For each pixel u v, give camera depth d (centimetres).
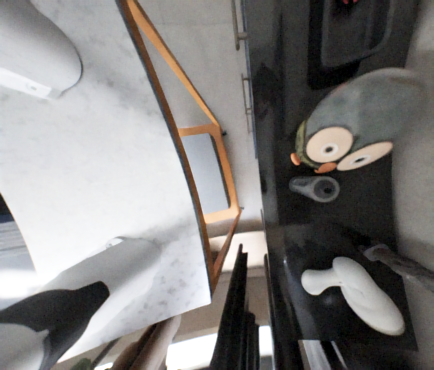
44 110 32.0
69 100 31.7
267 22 25.3
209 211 88.4
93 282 26.0
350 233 29.2
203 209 88.3
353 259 29.7
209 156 84.5
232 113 112.2
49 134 32.4
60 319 22.3
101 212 34.1
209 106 111.8
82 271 27.0
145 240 34.6
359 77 16.2
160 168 33.0
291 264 30.0
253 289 108.7
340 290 30.4
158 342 46.4
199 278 35.9
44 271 35.3
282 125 26.9
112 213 34.1
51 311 22.2
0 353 19.5
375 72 15.7
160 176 33.2
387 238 29.2
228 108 111.8
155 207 34.0
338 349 32.7
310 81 26.1
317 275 27.7
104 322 27.9
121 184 33.4
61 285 25.1
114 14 30.2
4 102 31.9
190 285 36.0
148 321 36.7
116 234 34.6
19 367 20.0
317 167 21.0
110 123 32.0
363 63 25.9
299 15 25.3
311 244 29.5
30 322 21.1
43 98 31.8
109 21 30.3
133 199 33.8
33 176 33.3
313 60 25.8
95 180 33.3
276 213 28.9
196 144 83.7
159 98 32.7
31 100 31.8
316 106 18.6
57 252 34.9
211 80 110.0
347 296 26.4
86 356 95.2
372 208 28.6
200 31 107.4
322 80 26.1
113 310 28.5
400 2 25.3
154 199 33.8
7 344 19.9
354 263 26.3
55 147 32.7
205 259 36.0
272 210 28.8
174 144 32.6
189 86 57.5
